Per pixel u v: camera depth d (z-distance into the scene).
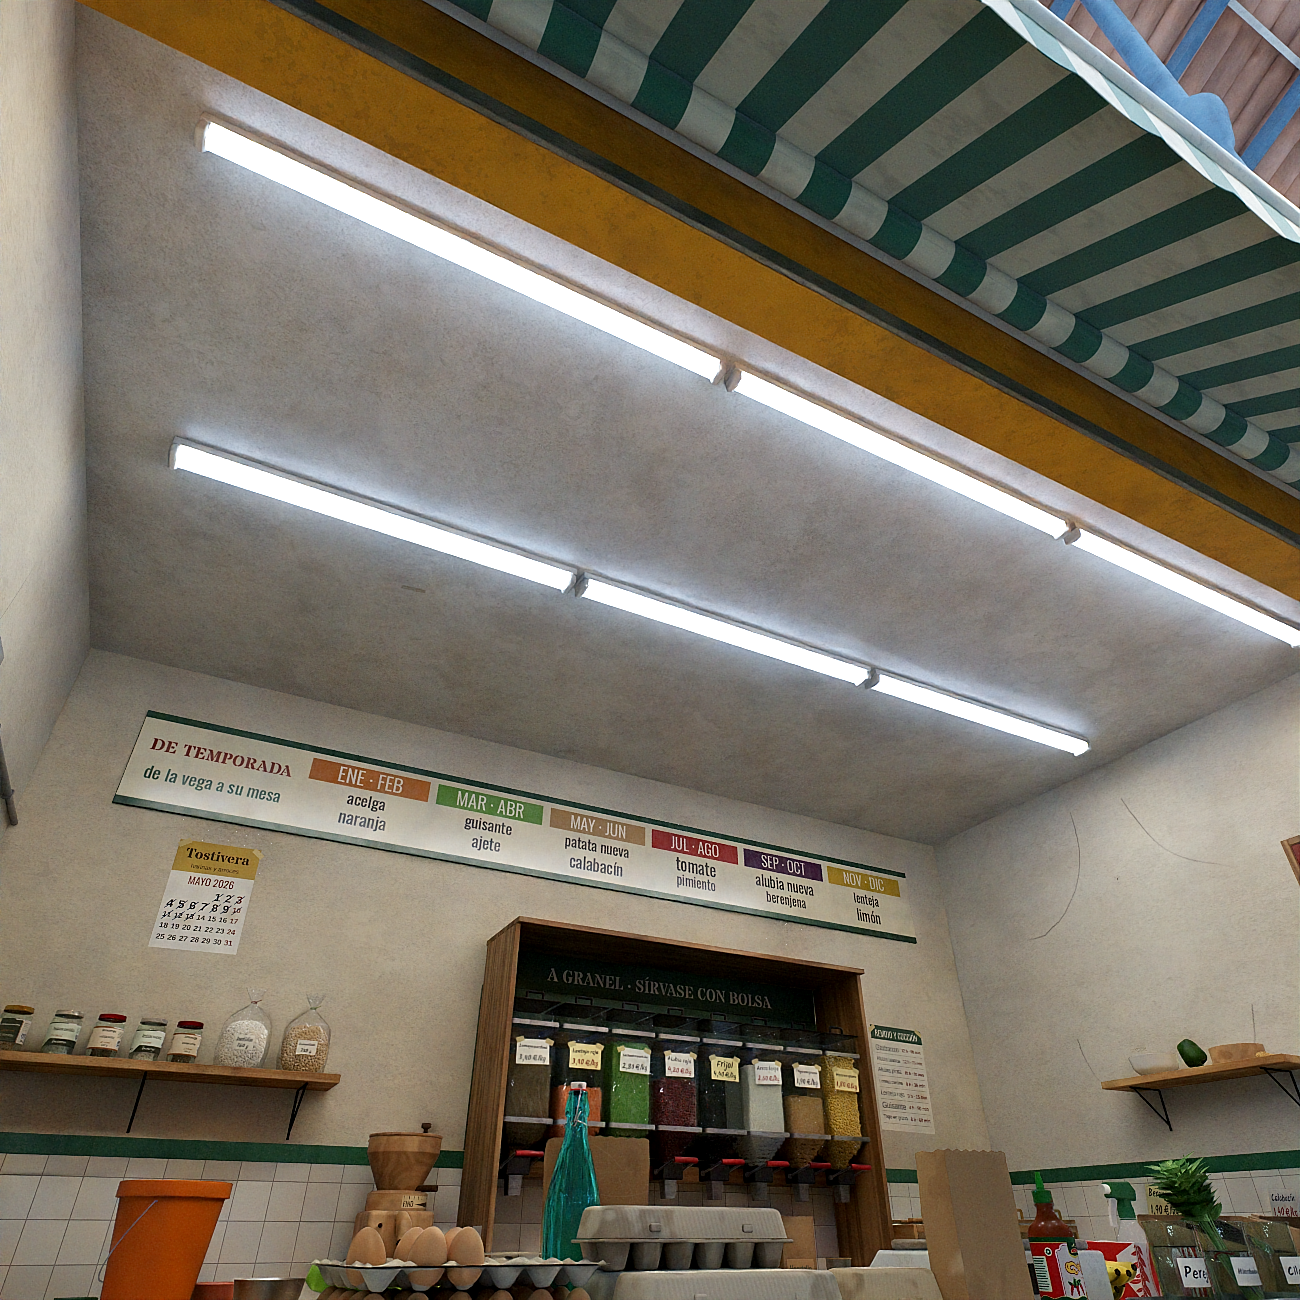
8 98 1.359
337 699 3.399
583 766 3.851
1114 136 1.245
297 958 2.905
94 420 2.242
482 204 1.775
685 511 2.524
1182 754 3.554
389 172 1.722
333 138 1.668
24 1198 2.294
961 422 1.679
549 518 2.548
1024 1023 3.871
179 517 2.543
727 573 2.758
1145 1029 3.384
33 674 2.477
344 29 1.137
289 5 1.108
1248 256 1.414
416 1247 0.933
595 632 3.026
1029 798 4.166
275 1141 2.620
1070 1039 3.653
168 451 2.330
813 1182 3.121
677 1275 1.030
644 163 1.386
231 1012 2.736
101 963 2.639
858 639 3.062
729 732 3.622
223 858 2.952
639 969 3.456
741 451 2.332
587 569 2.741
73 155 1.669
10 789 2.511
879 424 2.255
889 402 2.195
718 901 3.813
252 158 1.649
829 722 3.553
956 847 4.514
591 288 1.932
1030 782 4.020
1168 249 1.449
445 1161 2.802
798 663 3.092
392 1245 2.394
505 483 2.430
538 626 2.996
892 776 3.967
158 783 2.965
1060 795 4.028
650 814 3.892
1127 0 6.775
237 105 1.620
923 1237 3.229
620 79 1.322
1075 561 2.711
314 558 2.696
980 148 1.338
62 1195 2.332
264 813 3.082
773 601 2.879
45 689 2.658
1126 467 1.777
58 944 2.612
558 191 1.309
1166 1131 3.212
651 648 3.108
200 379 2.135
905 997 4.053
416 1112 2.841
